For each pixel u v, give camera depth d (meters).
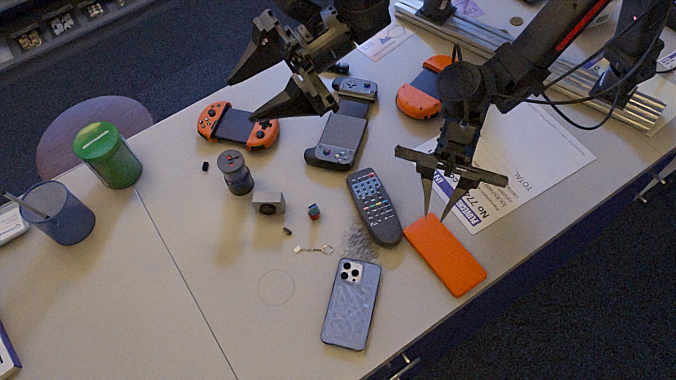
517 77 0.678
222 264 0.865
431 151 0.949
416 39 1.104
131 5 2.534
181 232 0.903
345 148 0.948
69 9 2.551
